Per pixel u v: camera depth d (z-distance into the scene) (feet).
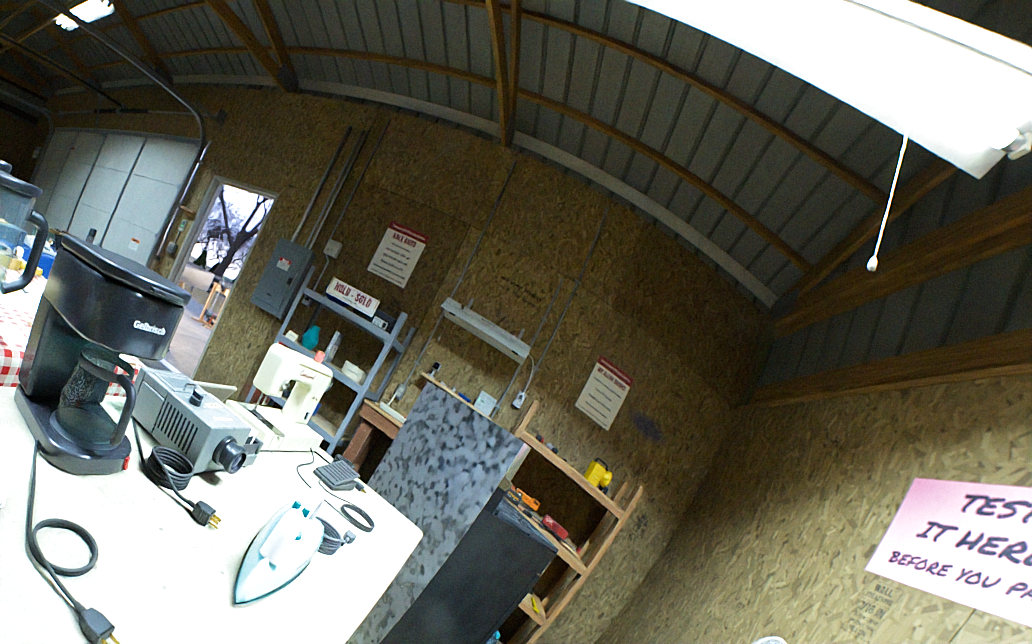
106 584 1.536
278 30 9.451
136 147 15.173
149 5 10.779
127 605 1.501
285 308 11.105
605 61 3.892
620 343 6.247
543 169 6.825
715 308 4.566
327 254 10.494
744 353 4.156
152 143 14.535
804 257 2.375
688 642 3.508
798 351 2.750
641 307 5.830
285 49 9.811
